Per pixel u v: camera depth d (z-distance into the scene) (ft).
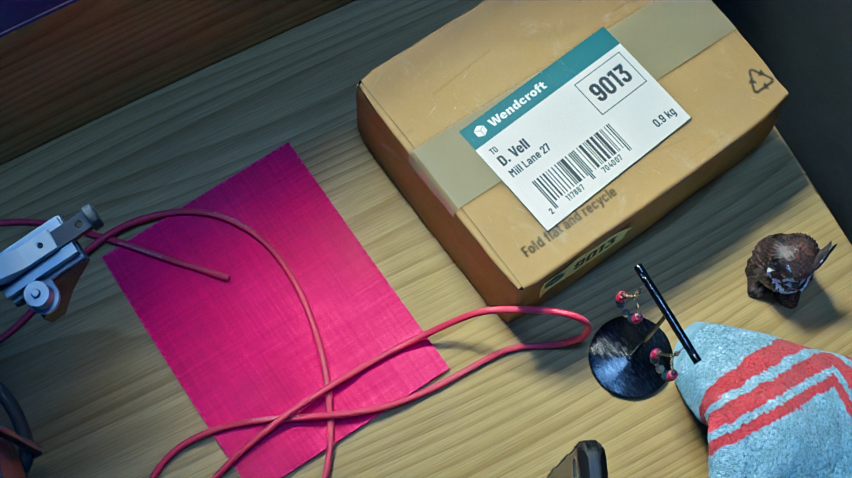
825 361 2.513
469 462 2.541
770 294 2.692
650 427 2.579
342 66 2.848
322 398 2.565
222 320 2.615
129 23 2.489
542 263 2.393
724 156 2.559
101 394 2.560
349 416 2.531
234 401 2.555
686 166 2.476
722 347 2.516
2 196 2.707
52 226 1.766
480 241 2.410
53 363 2.579
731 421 2.335
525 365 2.618
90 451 2.516
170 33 2.611
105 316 2.620
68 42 2.430
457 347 2.627
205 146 2.766
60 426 2.532
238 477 2.512
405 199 2.739
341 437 2.537
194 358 2.583
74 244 1.783
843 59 2.602
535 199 2.433
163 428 2.541
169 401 2.562
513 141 2.474
